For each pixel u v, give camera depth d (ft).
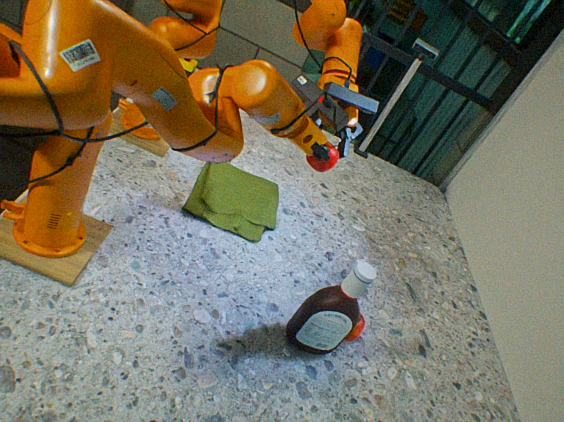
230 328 2.964
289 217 4.206
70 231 2.733
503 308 4.207
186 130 1.942
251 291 3.294
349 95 3.100
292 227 4.108
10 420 2.032
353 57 3.308
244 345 2.910
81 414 2.184
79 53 1.406
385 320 3.696
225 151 2.153
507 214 4.743
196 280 3.146
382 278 4.118
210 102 2.162
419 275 4.423
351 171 5.504
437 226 5.399
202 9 3.699
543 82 5.121
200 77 2.201
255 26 6.178
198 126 1.945
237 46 6.355
